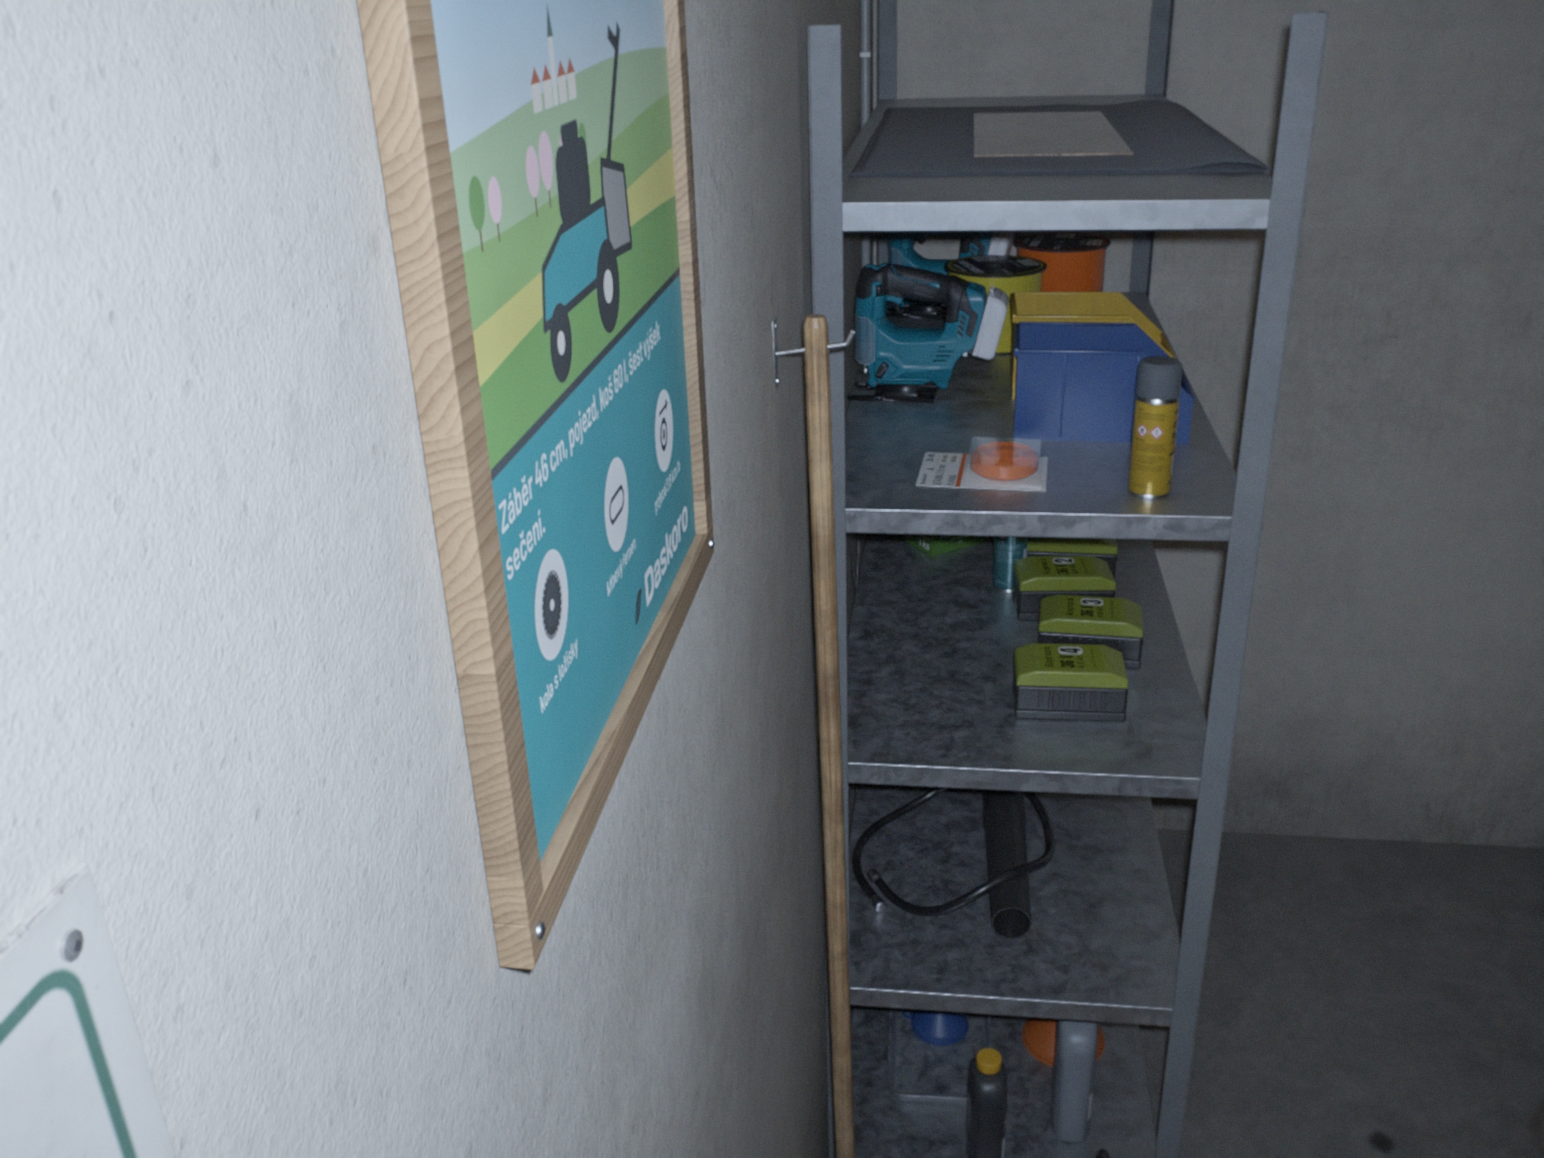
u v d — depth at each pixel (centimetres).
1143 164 164.1
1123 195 146.6
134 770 29.9
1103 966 196.8
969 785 177.3
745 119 109.4
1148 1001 190.0
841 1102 168.1
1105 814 231.2
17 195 25.7
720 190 99.2
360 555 41.0
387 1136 44.2
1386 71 242.0
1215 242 258.1
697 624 95.0
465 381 44.8
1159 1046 252.6
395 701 43.8
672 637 79.0
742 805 118.1
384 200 41.9
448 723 48.5
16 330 25.8
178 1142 32.1
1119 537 160.1
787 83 134.0
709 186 94.9
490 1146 54.3
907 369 199.3
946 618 215.9
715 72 95.9
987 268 222.6
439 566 47.3
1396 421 268.0
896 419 193.6
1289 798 306.9
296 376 36.7
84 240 27.7
